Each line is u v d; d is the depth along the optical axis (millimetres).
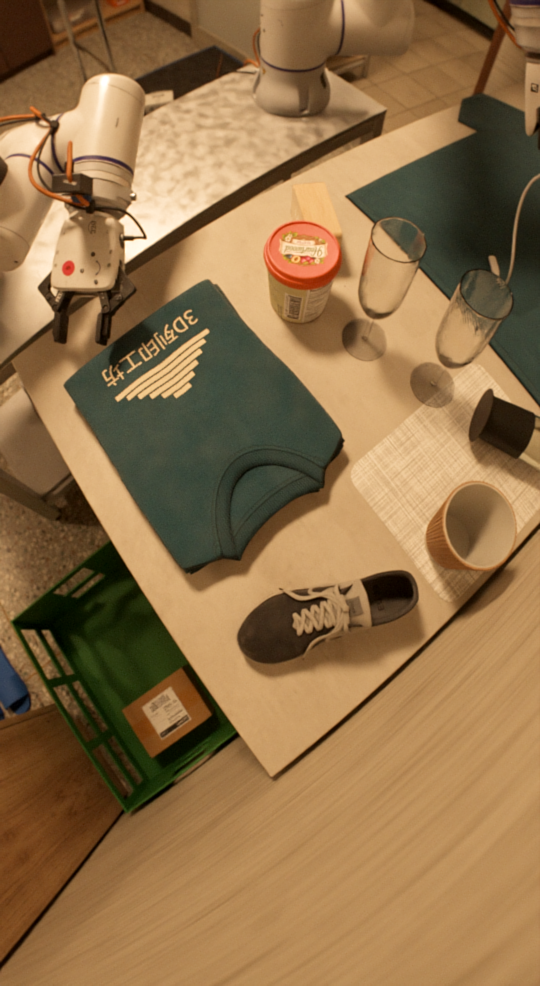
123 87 536
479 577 632
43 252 862
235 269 750
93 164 546
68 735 1153
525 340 722
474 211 792
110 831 1004
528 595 483
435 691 464
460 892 189
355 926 218
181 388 660
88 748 1047
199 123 959
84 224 581
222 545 608
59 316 610
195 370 664
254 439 638
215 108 974
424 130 857
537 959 123
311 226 640
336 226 690
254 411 648
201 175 911
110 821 1034
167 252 760
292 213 764
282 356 710
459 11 2219
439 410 691
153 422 643
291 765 595
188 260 755
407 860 246
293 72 867
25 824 747
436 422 686
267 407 651
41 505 1294
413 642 611
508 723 301
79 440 676
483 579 631
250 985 217
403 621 618
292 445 640
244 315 728
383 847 277
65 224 585
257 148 935
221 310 682
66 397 693
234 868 402
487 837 213
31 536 1426
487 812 232
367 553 640
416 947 173
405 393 698
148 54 2069
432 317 733
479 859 201
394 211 784
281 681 599
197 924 332
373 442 678
